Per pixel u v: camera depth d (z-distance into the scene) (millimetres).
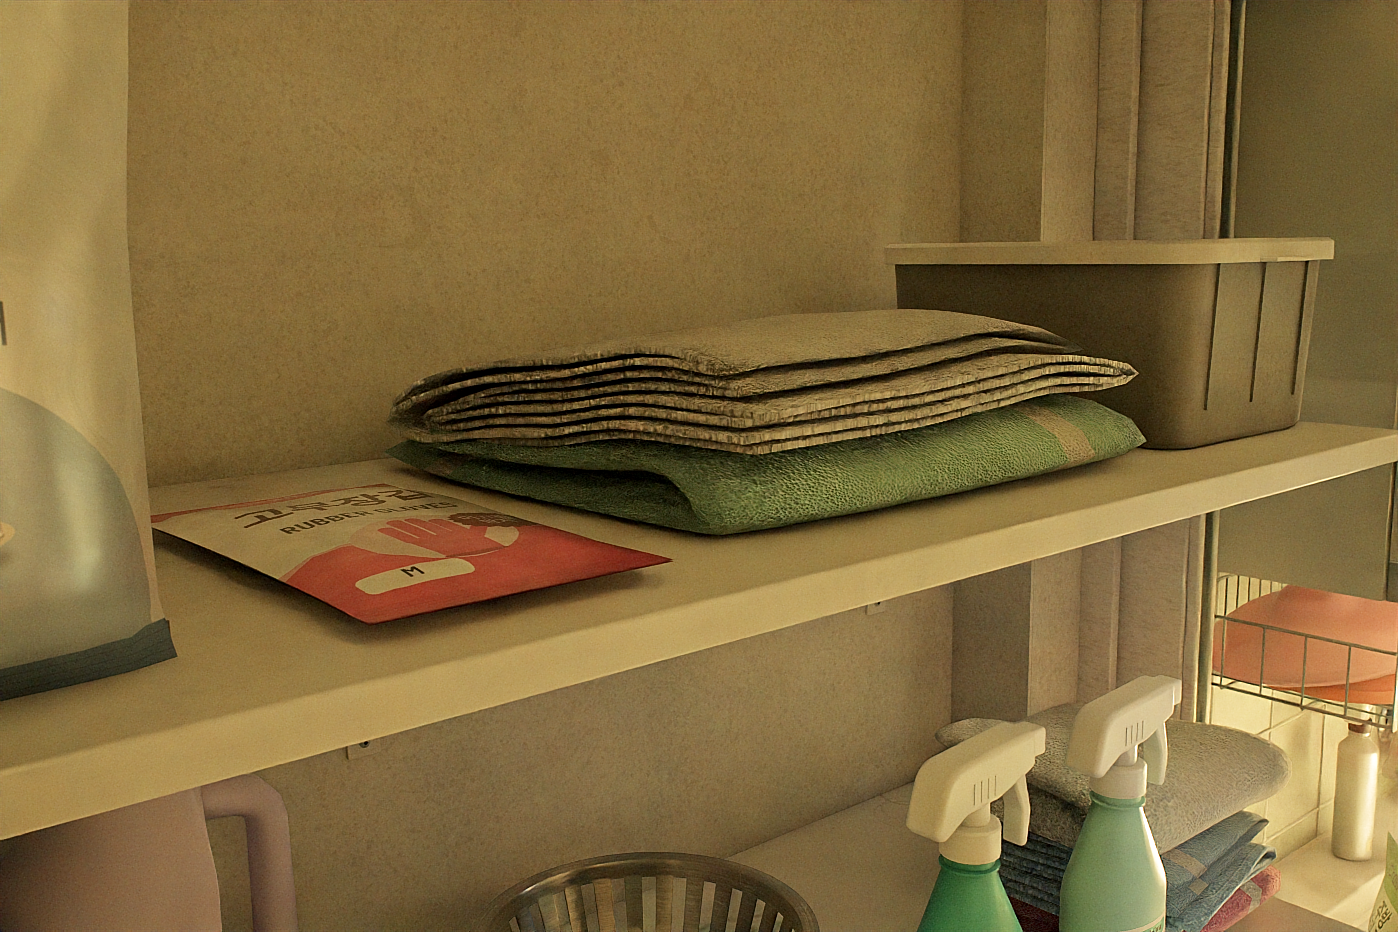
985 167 1207
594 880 929
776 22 1059
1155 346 844
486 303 916
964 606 1287
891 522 650
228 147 789
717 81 1027
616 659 486
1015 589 1238
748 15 1040
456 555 520
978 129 1208
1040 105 1155
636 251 995
